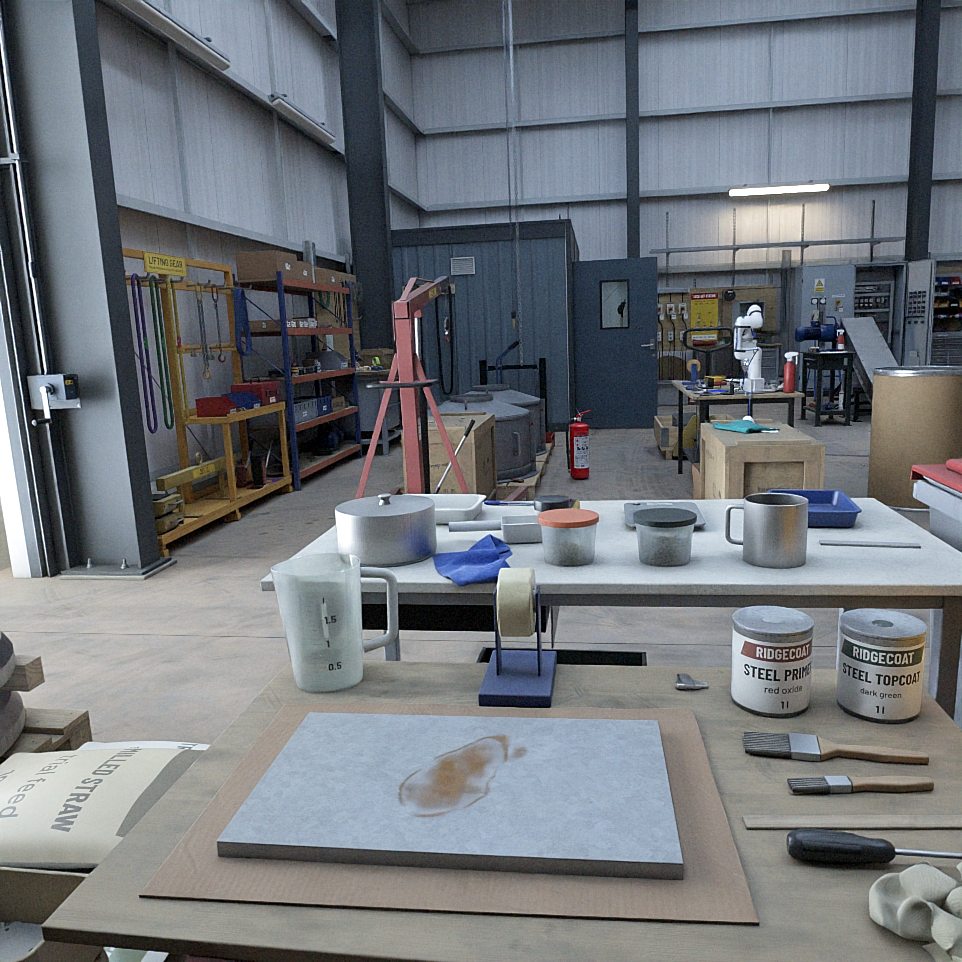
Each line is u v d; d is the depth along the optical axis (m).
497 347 9.724
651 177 13.299
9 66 3.952
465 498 1.967
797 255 13.206
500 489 5.902
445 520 1.828
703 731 1.091
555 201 13.410
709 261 13.428
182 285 5.445
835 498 1.838
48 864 1.454
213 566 4.463
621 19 12.883
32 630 3.544
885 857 0.792
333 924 0.757
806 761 1.004
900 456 5.039
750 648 1.118
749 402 5.045
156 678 2.977
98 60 3.975
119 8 5.132
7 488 4.294
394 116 12.389
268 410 6.106
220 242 6.647
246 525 5.441
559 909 0.759
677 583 1.351
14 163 3.988
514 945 0.721
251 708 1.217
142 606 3.818
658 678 1.263
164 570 4.422
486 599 1.458
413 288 9.697
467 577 1.398
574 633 3.256
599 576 1.404
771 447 3.723
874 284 12.803
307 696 1.251
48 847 1.458
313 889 0.801
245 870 0.834
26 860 1.451
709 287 13.511
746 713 1.136
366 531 1.500
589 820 0.864
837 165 12.846
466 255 9.549
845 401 10.021
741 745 1.050
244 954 0.736
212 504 5.555
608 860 0.798
